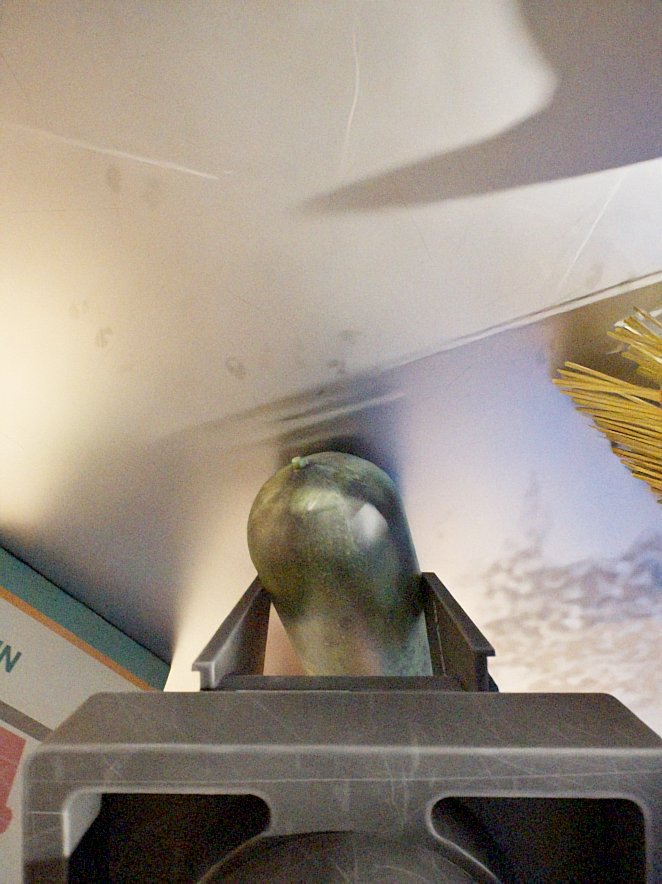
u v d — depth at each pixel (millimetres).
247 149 139
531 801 87
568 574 211
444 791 74
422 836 74
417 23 126
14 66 131
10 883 148
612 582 213
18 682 182
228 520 200
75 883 79
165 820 90
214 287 157
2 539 206
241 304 159
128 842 90
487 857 77
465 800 88
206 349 166
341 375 170
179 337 165
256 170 141
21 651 189
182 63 130
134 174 142
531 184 142
